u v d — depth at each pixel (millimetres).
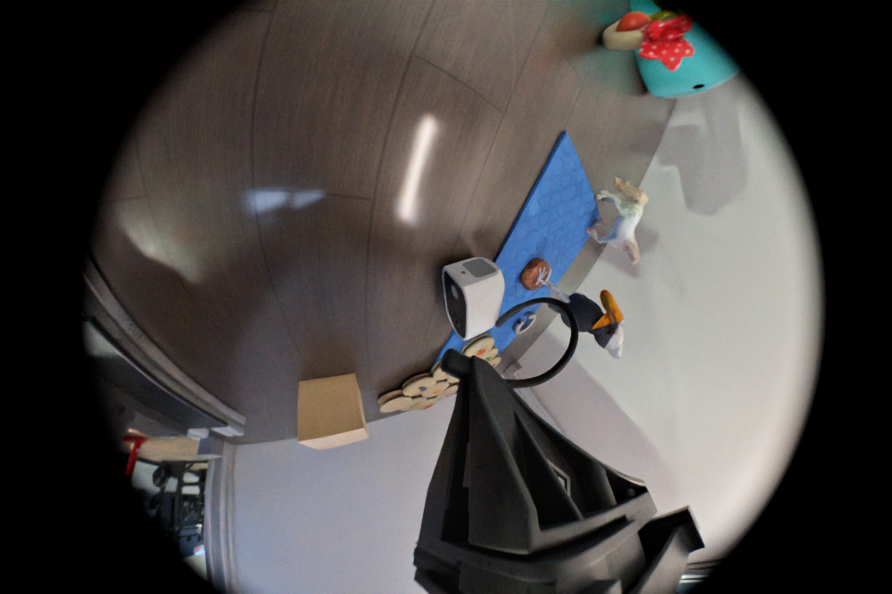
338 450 274
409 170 91
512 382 88
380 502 220
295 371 145
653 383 247
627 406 292
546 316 430
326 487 203
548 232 191
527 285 221
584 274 385
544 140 108
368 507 204
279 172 55
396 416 396
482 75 60
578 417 405
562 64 59
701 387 153
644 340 276
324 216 84
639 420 258
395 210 105
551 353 502
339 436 139
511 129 94
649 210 240
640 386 273
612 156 151
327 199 79
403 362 236
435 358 273
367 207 94
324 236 91
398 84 52
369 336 170
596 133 117
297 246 85
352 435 153
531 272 207
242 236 60
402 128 71
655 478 177
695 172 131
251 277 76
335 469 240
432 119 73
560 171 134
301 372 151
